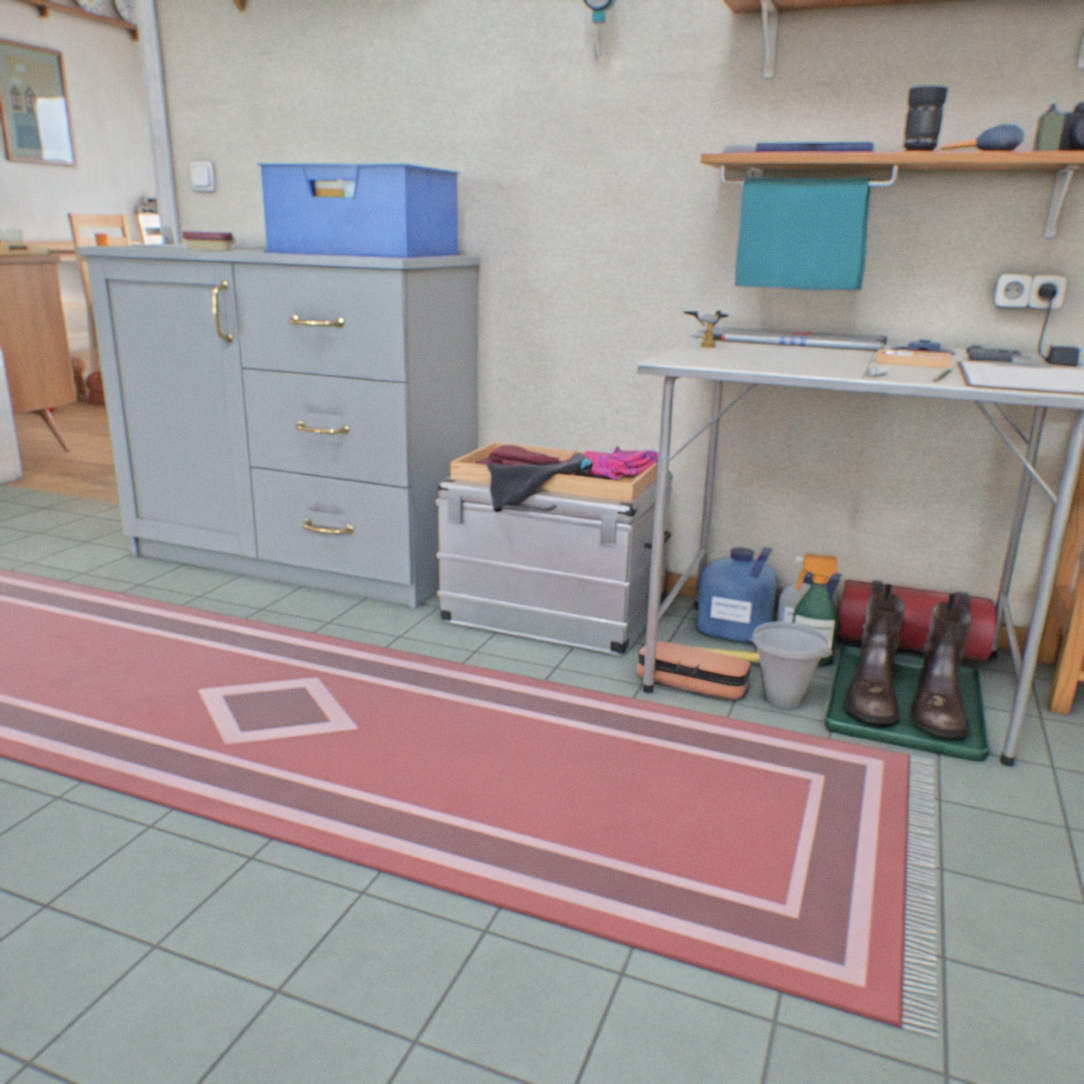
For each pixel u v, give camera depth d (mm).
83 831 1471
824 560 2023
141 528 2597
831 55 1979
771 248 1969
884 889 1378
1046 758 1745
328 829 1482
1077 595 1831
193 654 2066
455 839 1466
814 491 2273
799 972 1219
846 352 1930
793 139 2055
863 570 2287
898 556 2245
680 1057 1095
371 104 2394
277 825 1489
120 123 6735
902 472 2183
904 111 1960
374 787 1595
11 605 2300
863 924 1307
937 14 1888
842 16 1950
